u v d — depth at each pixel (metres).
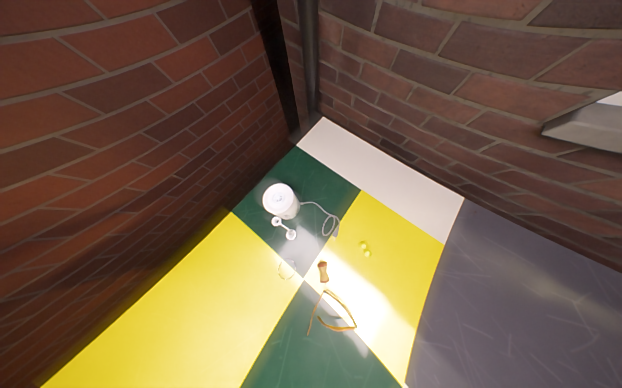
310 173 0.747
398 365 0.513
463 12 0.416
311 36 0.593
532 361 0.537
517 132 0.524
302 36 0.604
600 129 0.430
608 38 0.377
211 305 0.558
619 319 0.586
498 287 0.593
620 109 0.442
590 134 0.440
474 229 0.660
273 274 0.587
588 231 0.669
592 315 0.584
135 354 0.528
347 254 0.614
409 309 0.558
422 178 0.743
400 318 0.548
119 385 0.512
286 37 0.755
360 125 0.878
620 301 0.602
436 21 0.444
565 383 0.530
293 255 0.611
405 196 0.708
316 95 0.830
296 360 0.511
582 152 0.502
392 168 0.761
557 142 0.505
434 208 0.689
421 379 0.507
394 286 0.579
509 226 0.669
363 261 0.606
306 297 0.563
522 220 0.765
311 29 0.577
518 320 0.566
